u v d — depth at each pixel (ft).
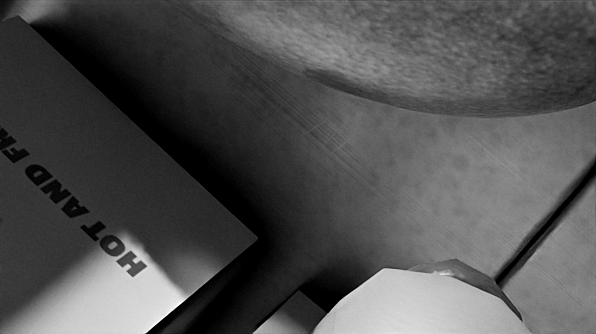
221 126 1.105
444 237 1.046
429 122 1.019
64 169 1.014
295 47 0.861
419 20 0.822
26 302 0.896
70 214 0.982
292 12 0.839
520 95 0.852
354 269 1.094
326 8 0.829
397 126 1.032
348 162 1.063
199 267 1.020
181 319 0.995
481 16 0.816
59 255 0.945
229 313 1.167
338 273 1.102
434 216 1.044
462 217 1.033
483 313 0.214
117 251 0.982
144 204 1.037
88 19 1.130
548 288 1.020
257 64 1.070
